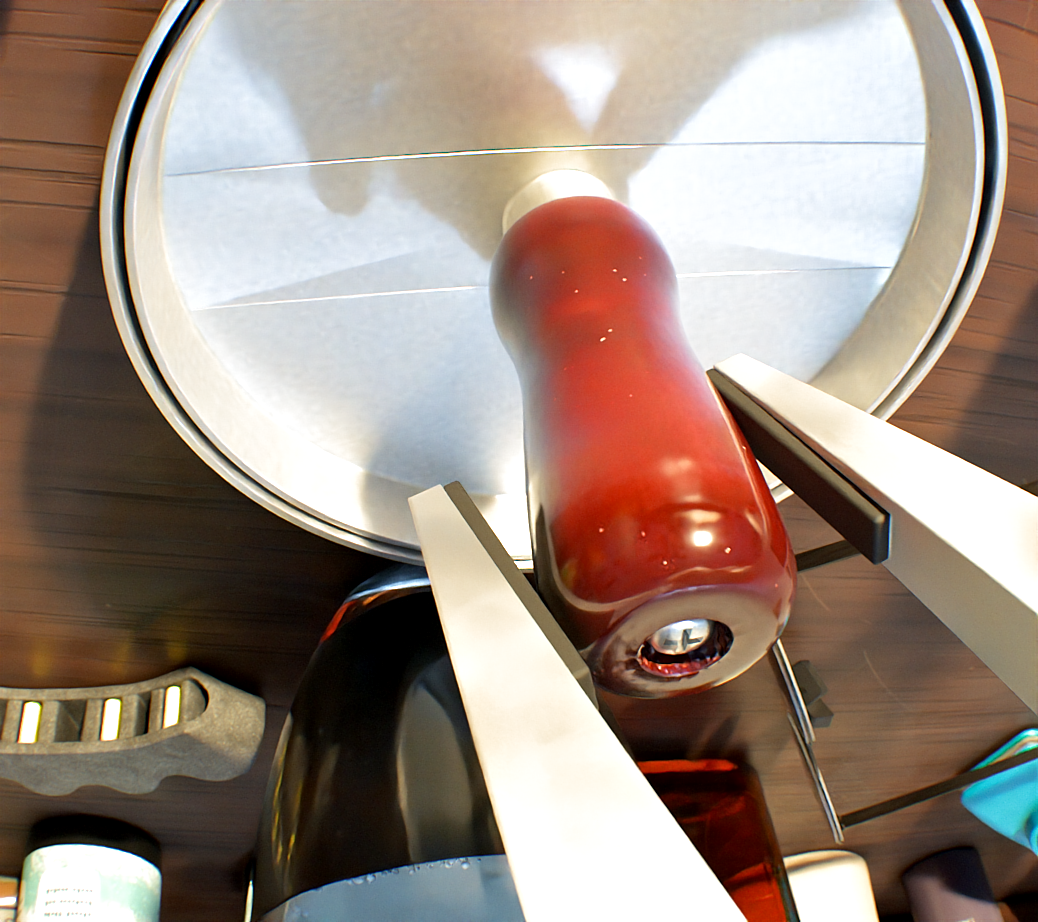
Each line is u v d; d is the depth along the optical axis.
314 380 0.164
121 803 0.261
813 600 0.234
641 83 0.135
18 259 0.146
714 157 0.145
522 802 0.077
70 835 0.258
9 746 0.209
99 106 0.131
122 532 0.189
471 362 0.165
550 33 0.129
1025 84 0.146
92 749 0.210
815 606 0.236
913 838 0.355
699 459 0.097
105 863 0.256
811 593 0.232
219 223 0.141
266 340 0.157
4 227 0.141
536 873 0.071
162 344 0.140
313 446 0.173
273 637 0.217
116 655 0.215
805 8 0.130
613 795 0.075
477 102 0.134
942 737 0.297
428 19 0.125
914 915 0.368
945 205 0.147
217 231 0.142
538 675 0.087
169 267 0.145
